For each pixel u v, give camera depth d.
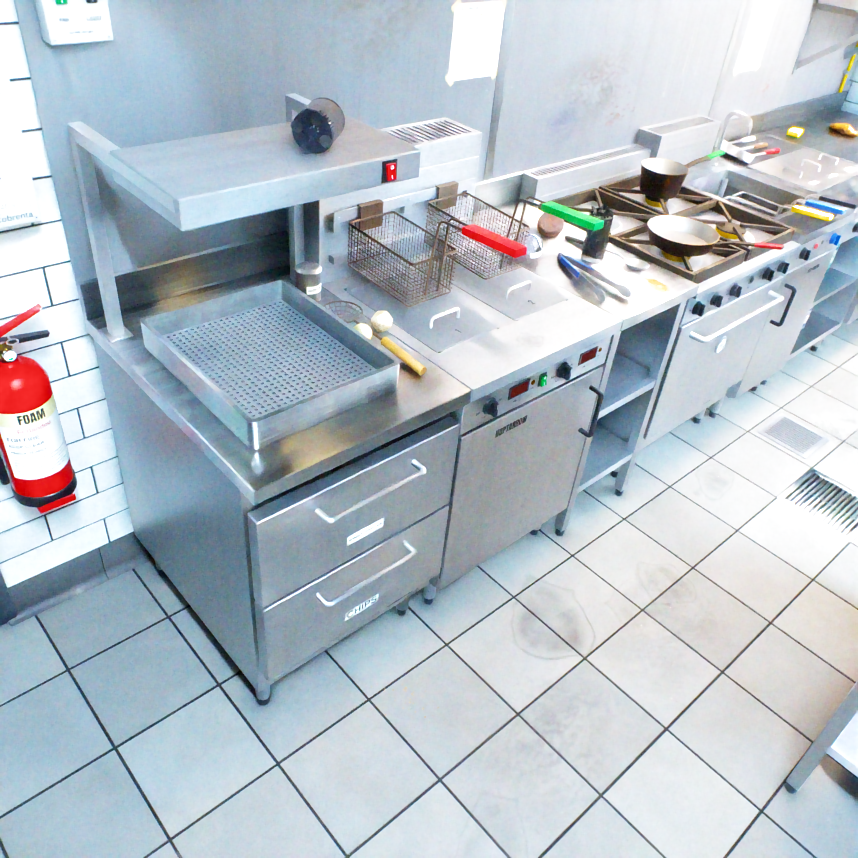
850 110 4.340
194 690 2.152
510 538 2.457
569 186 2.890
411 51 2.205
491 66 2.437
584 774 2.055
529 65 2.551
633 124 3.114
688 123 3.273
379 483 1.803
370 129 1.723
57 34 1.547
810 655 2.432
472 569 2.596
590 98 2.849
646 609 2.523
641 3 2.772
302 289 2.074
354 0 2.004
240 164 1.484
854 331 4.193
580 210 2.793
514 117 2.628
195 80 1.831
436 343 1.990
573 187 2.912
